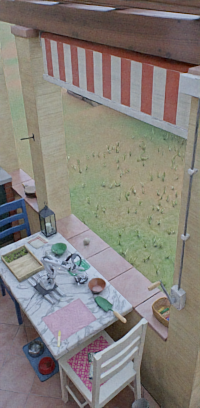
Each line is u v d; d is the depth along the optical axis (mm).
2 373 3051
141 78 1911
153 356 2621
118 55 2020
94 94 2300
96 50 2171
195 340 2103
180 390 2426
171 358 2391
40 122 2988
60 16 2290
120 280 2810
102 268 2930
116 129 7473
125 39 1861
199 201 1720
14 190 4062
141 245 4362
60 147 3203
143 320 2219
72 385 2938
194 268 1905
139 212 4944
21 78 2970
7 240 4350
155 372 2674
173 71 1715
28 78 2860
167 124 1836
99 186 5572
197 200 1729
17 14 2769
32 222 3969
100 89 2247
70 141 7056
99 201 5217
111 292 2683
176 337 2261
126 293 2697
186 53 1570
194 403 2423
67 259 2808
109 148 6714
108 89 2179
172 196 5248
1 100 3979
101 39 2022
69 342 2341
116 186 5551
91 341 2714
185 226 1814
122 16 1827
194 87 1473
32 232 4083
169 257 4165
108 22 1929
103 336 2746
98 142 6962
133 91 1996
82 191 5468
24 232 4344
